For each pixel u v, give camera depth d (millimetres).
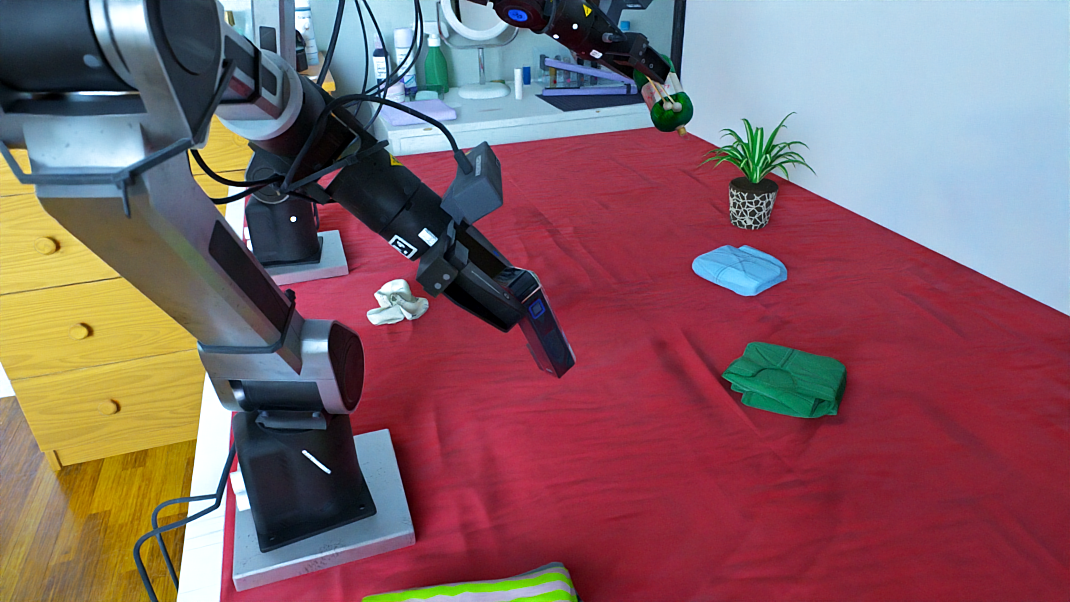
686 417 687
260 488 521
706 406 702
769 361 732
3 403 1938
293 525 547
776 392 687
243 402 512
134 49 272
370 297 922
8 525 1539
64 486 1644
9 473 1687
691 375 750
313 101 481
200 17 303
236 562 521
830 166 1183
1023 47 841
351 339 518
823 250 1021
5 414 1894
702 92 1514
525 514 580
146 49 272
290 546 533
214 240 357
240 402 508
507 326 587
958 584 511
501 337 826
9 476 1678
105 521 1544
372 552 541
